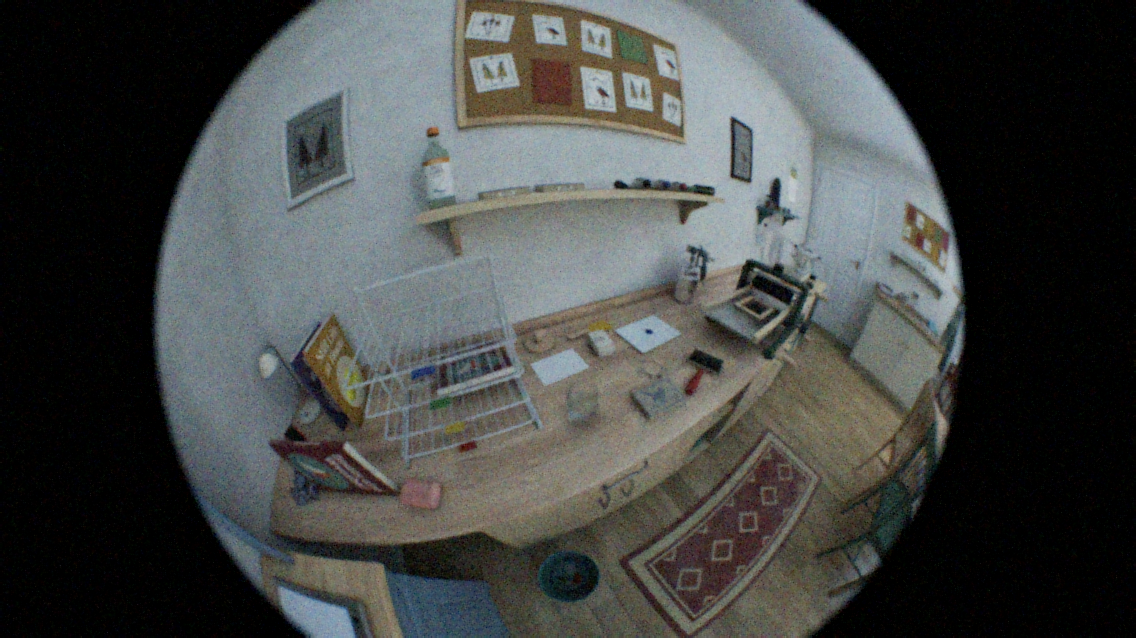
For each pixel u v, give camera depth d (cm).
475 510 36.8
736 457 106.3
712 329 82.6
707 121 74.6
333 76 21.4
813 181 151.6
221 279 21.1
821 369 144.0
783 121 91.6
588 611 51.4
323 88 22.0
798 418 113.4
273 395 41.6
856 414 89.9
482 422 55.9
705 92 65.8
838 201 129.5
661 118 66.9
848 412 96.0
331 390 43.1
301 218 39.1
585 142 64.7
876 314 96.4
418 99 39.7
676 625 35.8
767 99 76.9
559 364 73.0
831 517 44.0
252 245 30.9
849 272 143.7
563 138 61.7
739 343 73.9
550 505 39.2
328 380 42.9
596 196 58.4
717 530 73.5
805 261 137.9
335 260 50.4
